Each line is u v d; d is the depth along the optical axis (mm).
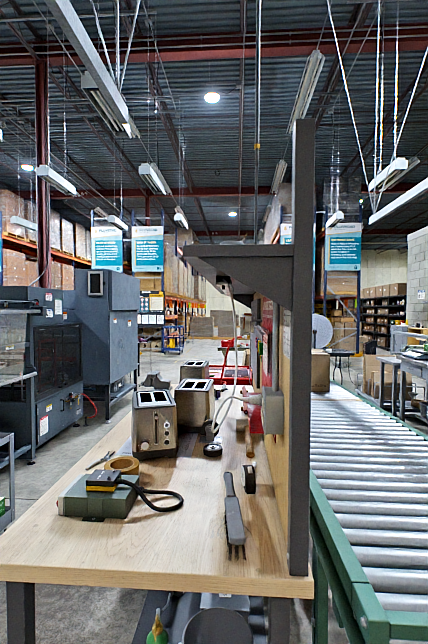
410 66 6762
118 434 1515
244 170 11766
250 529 865
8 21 5170
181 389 1521
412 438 1729
